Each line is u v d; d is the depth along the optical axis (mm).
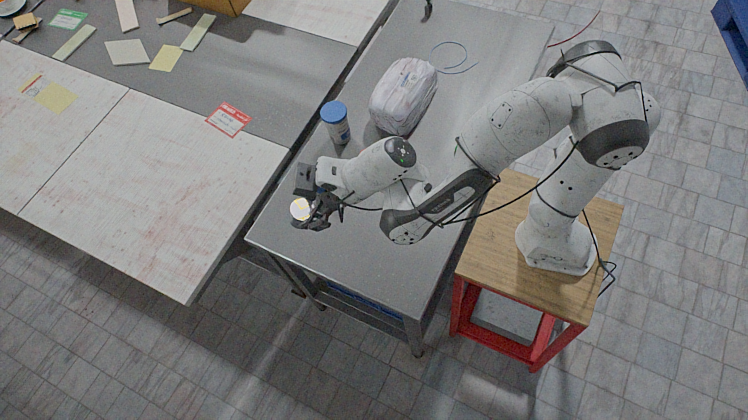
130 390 2158
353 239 1432
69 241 1551
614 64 760
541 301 1303
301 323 2205
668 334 1998
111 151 1707
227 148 1651
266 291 2299
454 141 1552
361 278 1372
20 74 1953
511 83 1634
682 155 2370
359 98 1685
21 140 1783
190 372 2162
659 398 1894
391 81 1530
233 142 1660
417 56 1744
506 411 1935
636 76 2624
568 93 756
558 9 2926
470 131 825
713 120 2440
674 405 1877
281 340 2179
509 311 1870
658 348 1977
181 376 2159
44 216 1609
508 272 1351
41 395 2197
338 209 994
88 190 1638
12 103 1880
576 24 2852
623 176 2356
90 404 2151
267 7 1968
